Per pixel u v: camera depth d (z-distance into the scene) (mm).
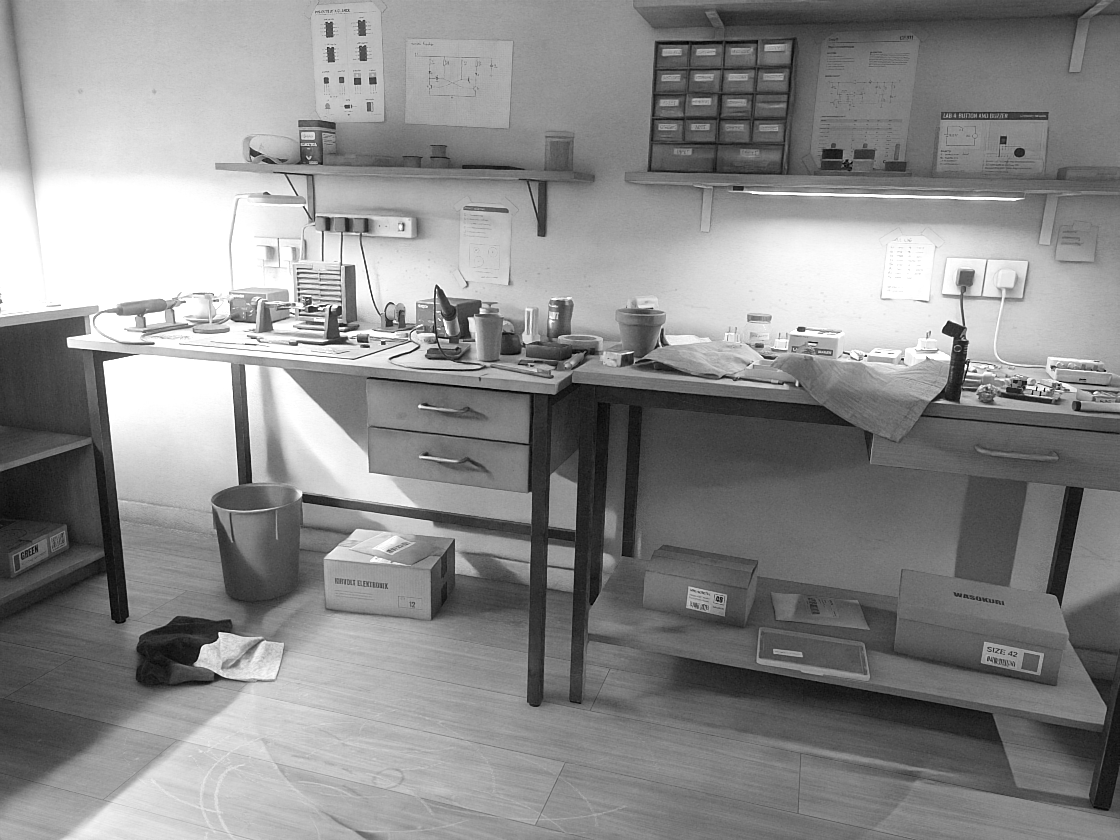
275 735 1767
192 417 2724
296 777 1642
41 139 2644
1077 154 1872
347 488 2617
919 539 2158
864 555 2207
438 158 2187
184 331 2163
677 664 2093
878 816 1591
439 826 1526
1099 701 1705
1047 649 1744
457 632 2212
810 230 2064
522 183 2241
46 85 2594
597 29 2099
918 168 1966
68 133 2611
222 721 1808
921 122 1943
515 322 2336
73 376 2358
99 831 1490
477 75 2209
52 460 2451
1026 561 2096
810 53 1976
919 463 1571
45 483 2479
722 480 2270
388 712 1858
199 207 2539
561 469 2397
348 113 2334
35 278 2732
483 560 2521
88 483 2432
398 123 2301
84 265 2708
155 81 2484
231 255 2466
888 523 2171
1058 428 1492
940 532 2139
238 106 2426
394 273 2406
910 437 1565
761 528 2269
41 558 2352
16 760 1668
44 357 2372
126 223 2626
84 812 1535
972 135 1833
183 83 2459
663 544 2159
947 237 1982
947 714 1925
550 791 1626
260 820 1527
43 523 2436
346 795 1597
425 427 1806
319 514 2669
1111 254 1897
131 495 2871
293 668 2019
